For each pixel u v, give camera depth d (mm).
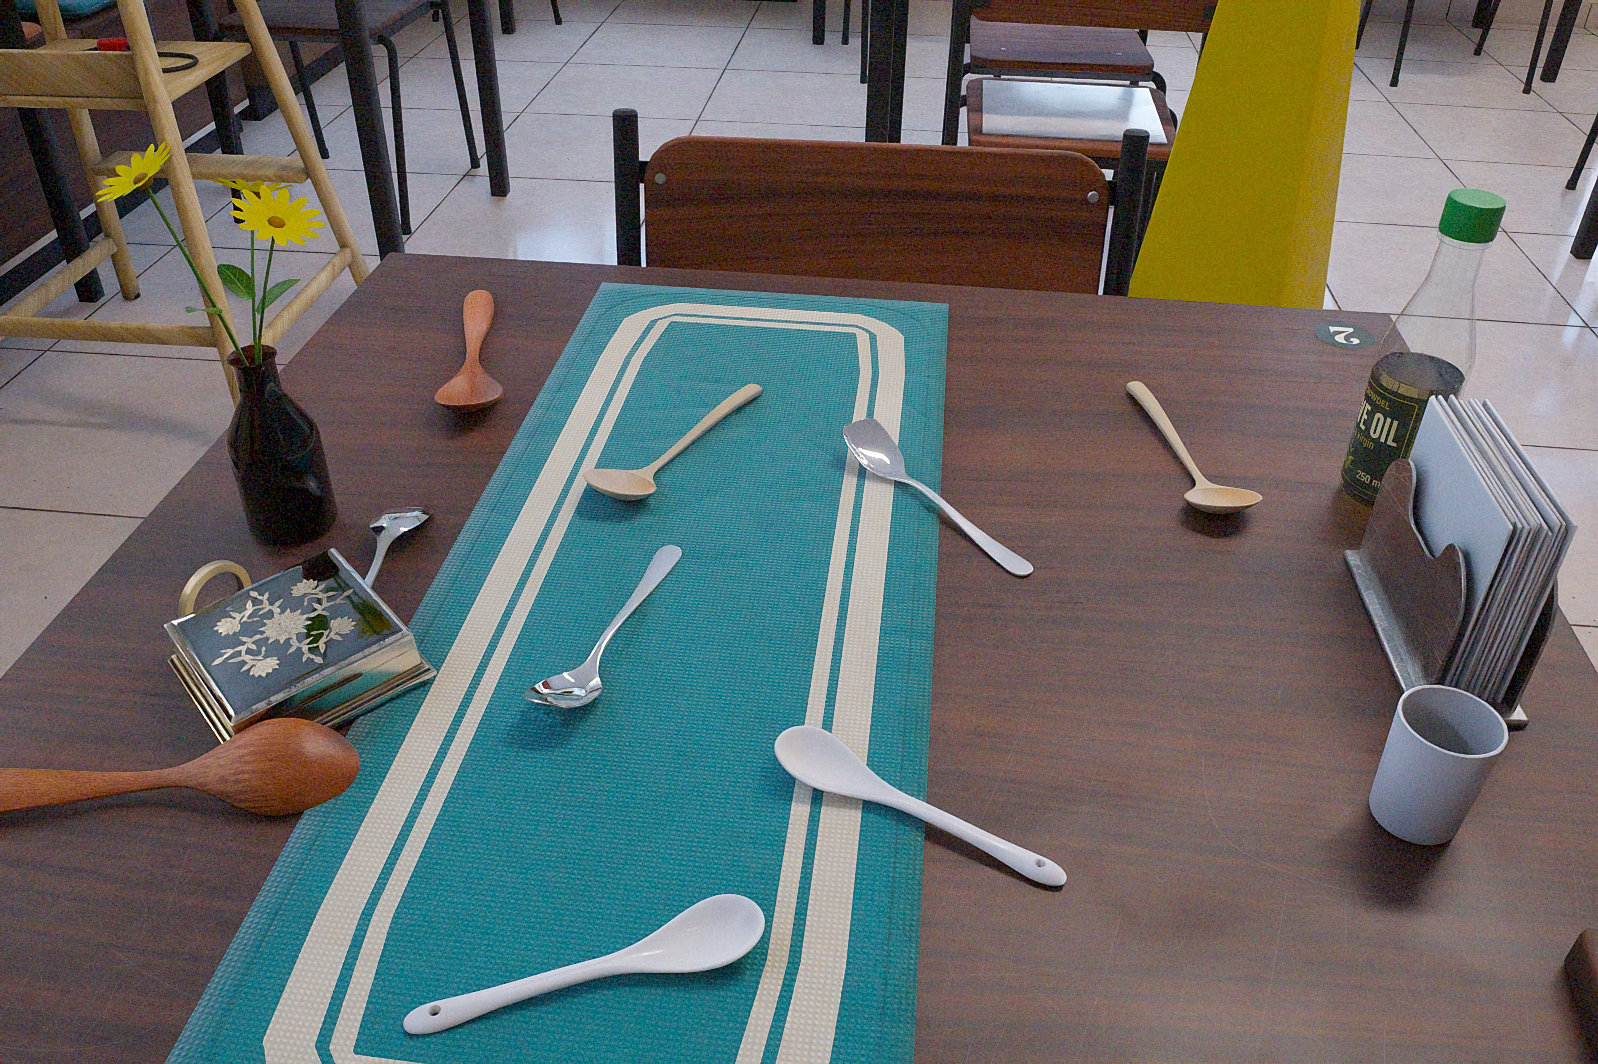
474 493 765
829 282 1012
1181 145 1683
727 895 510
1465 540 598
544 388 865
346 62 2317
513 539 724
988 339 936
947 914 520
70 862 535
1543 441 2280
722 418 824
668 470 784
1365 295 2770
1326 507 763
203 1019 473
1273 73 1578
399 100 2851
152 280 2765
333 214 2475
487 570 700
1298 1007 486
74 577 1909
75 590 1884
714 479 776
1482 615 588
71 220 2571
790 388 868
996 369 898
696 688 625
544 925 511
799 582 695
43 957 496
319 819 554
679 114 3714
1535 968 500
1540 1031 477
